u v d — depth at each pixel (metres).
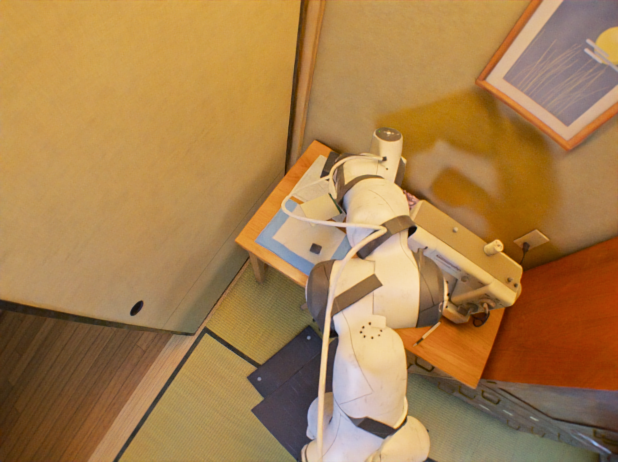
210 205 0.859
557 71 0.450
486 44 0.511
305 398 0.782
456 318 0.883
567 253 0.808
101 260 0.518
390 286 0.386
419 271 0.388
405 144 0.915
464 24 0.504
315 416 0.713
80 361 1.353
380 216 0.412
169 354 1.444
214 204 0.881
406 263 0.400
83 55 0.269
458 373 0.872
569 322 0.653
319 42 0.759
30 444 1.127
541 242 0.848
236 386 1.427
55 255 0.394
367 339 0.358
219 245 1.124
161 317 0.961
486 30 0.486
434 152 0.868
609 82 0.393
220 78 0.545
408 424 0.463
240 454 1.296
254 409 0.756
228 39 0.486
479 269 0.698
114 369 1.370
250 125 0.791
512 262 0.715
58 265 0.410
